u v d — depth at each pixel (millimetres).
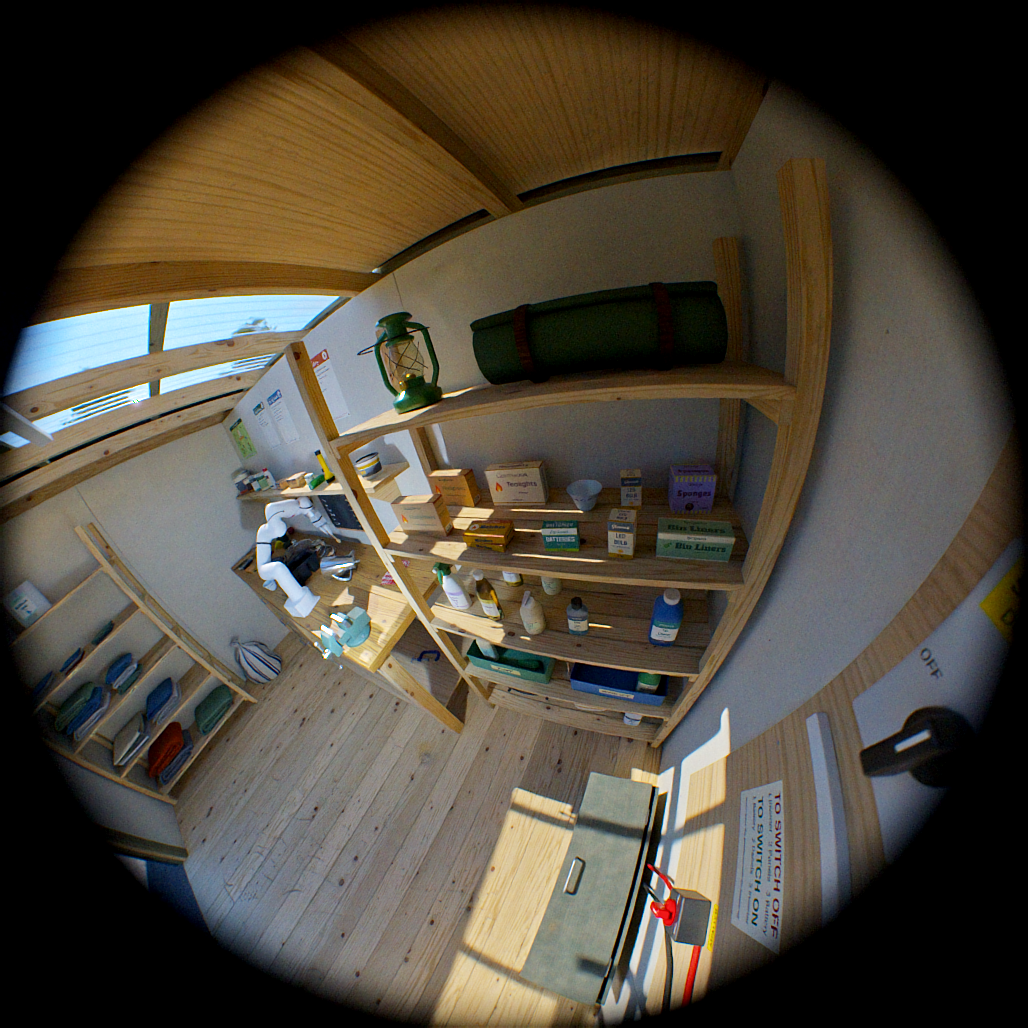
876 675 118
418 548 741
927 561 95
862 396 164
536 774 1075
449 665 1551
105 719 568
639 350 375
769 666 348
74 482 686
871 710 79
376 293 680
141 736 741
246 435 1537
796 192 106
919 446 102
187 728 1190
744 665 452
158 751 845
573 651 759
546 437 783
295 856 691
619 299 350
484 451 889
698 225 341
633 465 728
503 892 616
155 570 1210
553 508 757
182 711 1197
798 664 266
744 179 222
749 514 533
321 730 1389
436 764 1185
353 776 1128
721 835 257
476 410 419
